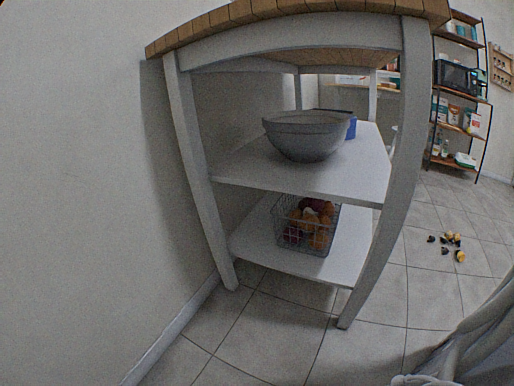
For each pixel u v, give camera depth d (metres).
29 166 0.181
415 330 0.480
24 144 0.161
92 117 0.291
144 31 0.319
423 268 0.705
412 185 0.266
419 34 0.143
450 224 0.887
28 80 0.126
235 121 0.767
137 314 0.456
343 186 0.424
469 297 0.469
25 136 0.160
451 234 0.764
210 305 0.735
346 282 0.531
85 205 0.314
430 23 0.128
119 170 0.384
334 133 0.449
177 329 0.611
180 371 0.483
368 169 0.486
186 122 0.430
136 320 0.450
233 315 0.692
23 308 0.143
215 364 0.517
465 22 0.587
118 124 0.354
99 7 0.183
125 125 0.372
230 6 0.214
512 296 0.052
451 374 0.074
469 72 0.761
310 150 0.476
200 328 0.643
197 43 0.312
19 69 0.095
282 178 0.483
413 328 0.492
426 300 0.566
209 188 0.554
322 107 2.121
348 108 1.979
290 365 0.500
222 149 0.729
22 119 0.143
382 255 0.361
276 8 0.196
